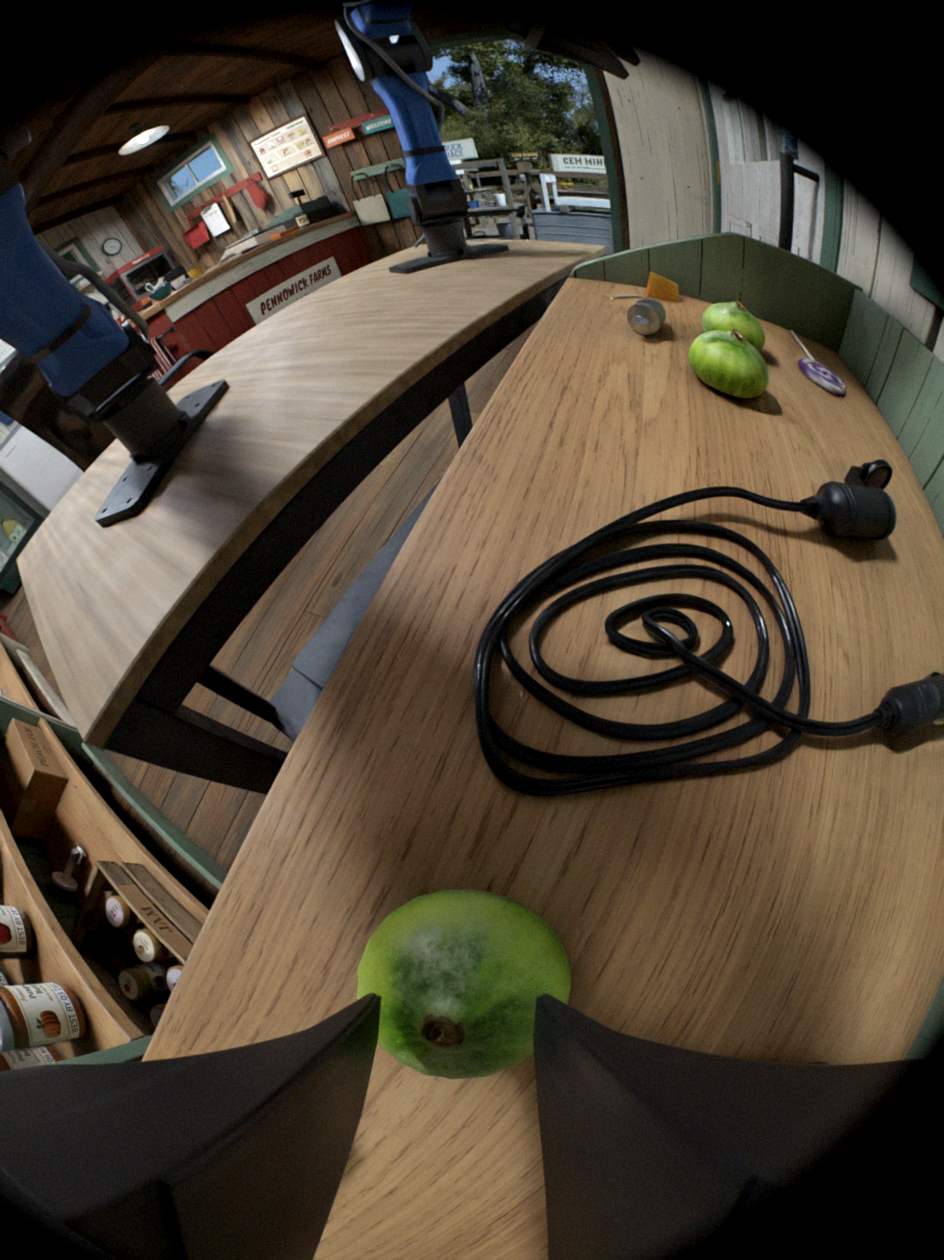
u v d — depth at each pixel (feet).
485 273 1.130
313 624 3.897
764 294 0.549
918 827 0.169
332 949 0.374
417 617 0.516
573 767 0.379
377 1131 0.251
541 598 0.477
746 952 0.236
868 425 0.383
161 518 0.839
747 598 0.376
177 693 0.779
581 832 0.358
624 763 0.363
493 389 4.824
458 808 0.406
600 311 0.784
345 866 0.412
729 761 0.319
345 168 4.007
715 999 0.226
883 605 0.293
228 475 0.818
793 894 0.239
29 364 1.987
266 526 0.779
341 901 0.396
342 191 4.642
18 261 0.192
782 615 0.349
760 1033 0.177
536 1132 0.210
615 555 0.459
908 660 0.249
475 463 0.607
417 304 1.061
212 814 3.366
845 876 0.212
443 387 0.959
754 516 0.423
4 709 2.928
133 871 2.091
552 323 0.789
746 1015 0.198
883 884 0.174
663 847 0.323
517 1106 0.236
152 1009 1.492
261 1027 0.345
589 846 0.350
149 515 0.870
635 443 0.538
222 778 1.008
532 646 0.445
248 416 0.941
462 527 0.557
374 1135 0.249
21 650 5.680
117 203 4.592
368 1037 0.173
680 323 0.688
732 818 0.306
